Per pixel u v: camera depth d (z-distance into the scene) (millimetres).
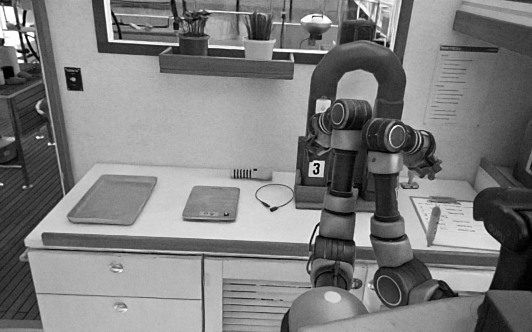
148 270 1296
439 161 1082
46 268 1298
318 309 613
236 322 1379
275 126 1673
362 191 1523
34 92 3275
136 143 1711
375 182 985
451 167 1733
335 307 613
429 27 1518
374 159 968
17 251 2641
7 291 2329
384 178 961
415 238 1352
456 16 1484
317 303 621
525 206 557
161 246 1257
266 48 1444
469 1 1424
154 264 1287
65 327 1391
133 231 1316
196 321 1375
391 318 579
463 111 1637
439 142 1691
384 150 944
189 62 1429
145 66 1587
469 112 1638
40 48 1524
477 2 1368
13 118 3132
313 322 604
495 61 1560
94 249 1291
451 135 1678
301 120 1662
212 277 1304
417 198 1581
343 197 1029
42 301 1349
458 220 1453
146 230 1323
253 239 1303
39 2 1468
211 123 1672
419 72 1581
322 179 1484
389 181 965
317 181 1487
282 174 1725
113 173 1665
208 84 1610
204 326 1427
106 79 1609
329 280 916
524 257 522
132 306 1353
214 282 1312
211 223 1374
